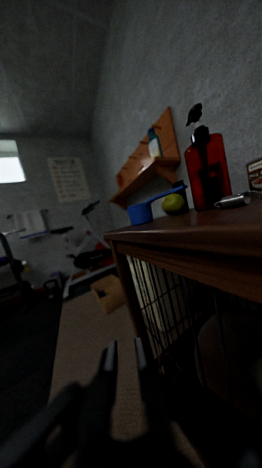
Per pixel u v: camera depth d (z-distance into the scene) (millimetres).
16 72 975
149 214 335
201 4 418
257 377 338
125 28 747
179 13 485
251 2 325
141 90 787
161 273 619
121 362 576
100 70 1121
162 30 564
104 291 1216
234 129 455
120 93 980
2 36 770
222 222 91
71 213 1832
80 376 556
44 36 827
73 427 59
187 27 478
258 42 342
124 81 899
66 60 990
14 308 1371
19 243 1545
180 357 498
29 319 1094
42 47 878
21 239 1489
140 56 716
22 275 1553
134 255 280
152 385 67
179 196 337
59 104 1333
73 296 1327
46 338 828
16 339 880
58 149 1760
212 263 116
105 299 902
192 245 107
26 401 495
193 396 58
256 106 389
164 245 142
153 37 613
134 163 1054
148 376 72
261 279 86
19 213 1485
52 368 616
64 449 54
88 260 1565
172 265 170
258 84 370
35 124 1488
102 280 1232
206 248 96
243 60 381
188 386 64
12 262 1266
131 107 915
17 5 669
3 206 1477
